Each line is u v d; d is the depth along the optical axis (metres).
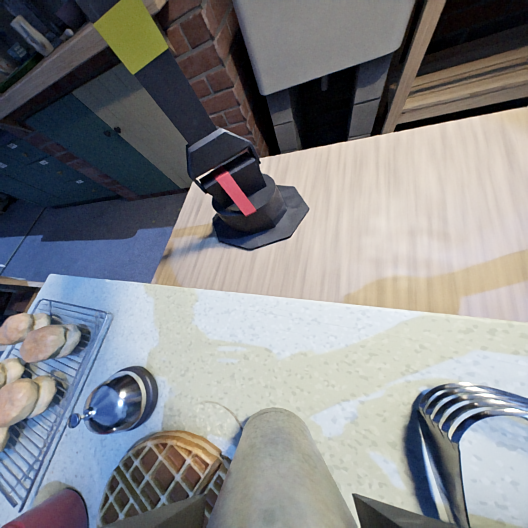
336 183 0.346
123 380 0.207
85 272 1.679
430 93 0.789
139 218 1.699
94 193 1.862
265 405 0.174
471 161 0.278
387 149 0.335
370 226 0.295
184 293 0.257
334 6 0.539
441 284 0.236
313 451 0.091
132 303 0.285
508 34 0.764
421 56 0.638
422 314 0.159
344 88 1.094
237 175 0.257
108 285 0.321
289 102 0.845
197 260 0.396
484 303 0.216
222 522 0.057
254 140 1.000
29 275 2.039
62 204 2.321
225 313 0.224
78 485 0.208
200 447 0.169
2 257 2.508
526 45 0.724
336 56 0.645
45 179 1.718
